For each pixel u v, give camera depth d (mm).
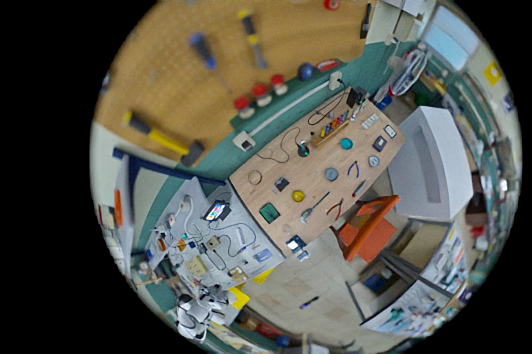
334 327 782
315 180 732
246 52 255
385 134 804
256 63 295
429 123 686
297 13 217
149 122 160
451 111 928
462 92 733
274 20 209
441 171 614
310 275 1179
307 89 642
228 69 262
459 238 480
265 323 738
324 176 737
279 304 1011
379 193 1446
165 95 164
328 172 741
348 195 701
